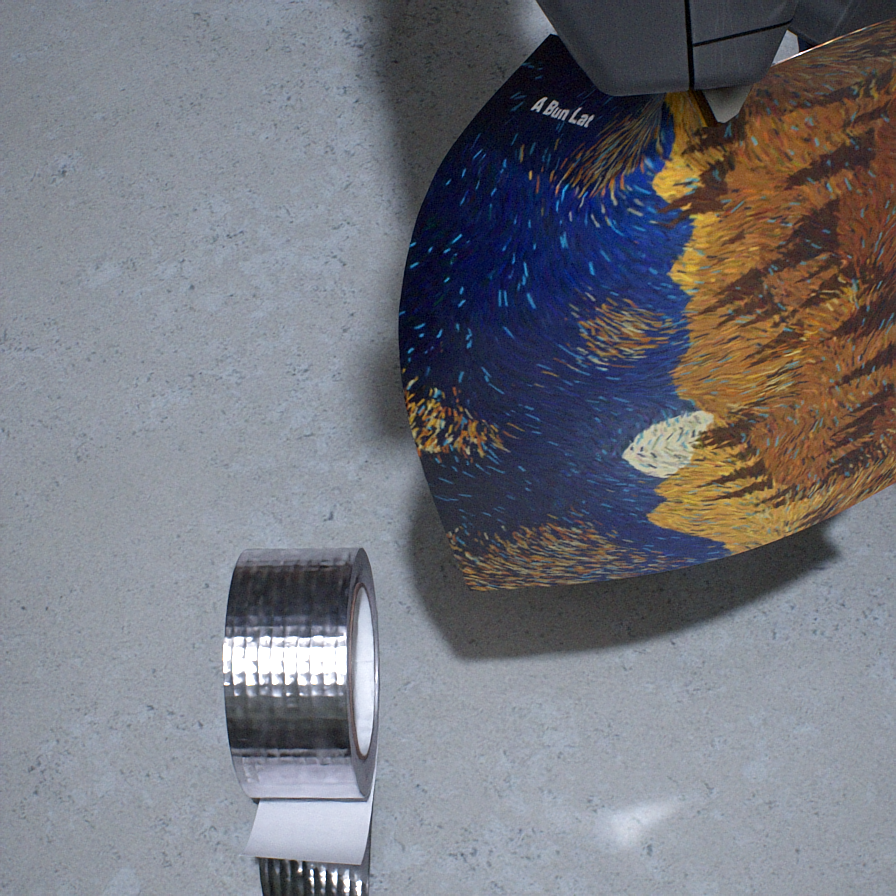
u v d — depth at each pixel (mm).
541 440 483
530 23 835
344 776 622
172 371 766
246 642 611
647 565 546
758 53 356
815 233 441
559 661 697
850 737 675
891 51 392
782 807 665
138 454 749
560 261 426
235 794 682
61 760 693
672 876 656
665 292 429
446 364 468
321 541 726
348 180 802
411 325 466
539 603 708
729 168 409
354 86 825
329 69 831
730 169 409
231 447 748
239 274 785
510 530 526
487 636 704
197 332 773
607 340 443
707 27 353
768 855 657
